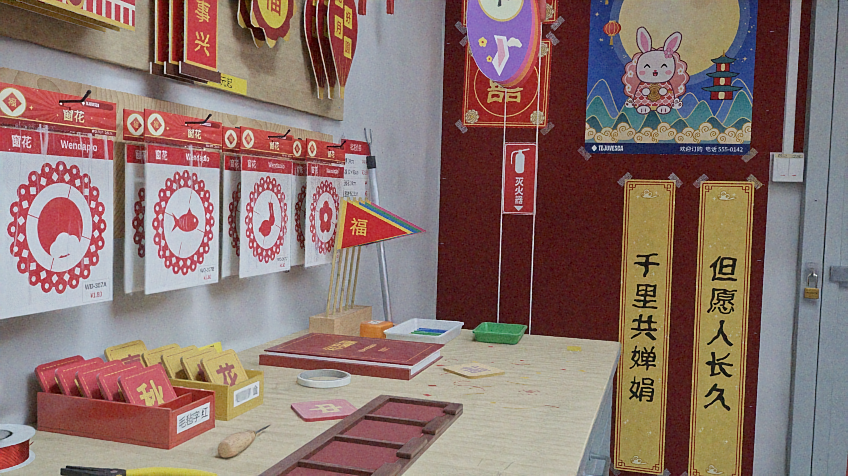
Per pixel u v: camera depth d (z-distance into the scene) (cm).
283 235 151.8
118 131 115.0
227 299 148.5
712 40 249.0
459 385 130.2
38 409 99.6
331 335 159.4
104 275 103.8
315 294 185.9
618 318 262.1
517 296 272.3
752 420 250.6
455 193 277.5
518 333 179.6
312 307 184.6
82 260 99.7
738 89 247.3
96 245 102.1
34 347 103.3
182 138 119.0
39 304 93.2
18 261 89.9
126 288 113.4
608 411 164.5
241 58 146.7
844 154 233.4
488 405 118.3
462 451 96.4
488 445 99.1
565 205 265.8
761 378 249.4
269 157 158.7
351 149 202.1
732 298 250.6
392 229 168.8
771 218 246.4
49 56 103.5
